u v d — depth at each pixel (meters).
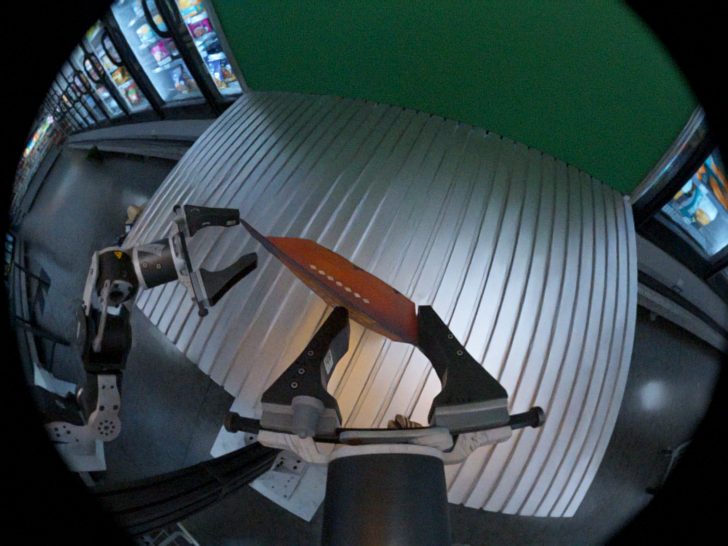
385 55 0.514
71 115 1.852
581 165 0.513
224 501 0.844
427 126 0.605
